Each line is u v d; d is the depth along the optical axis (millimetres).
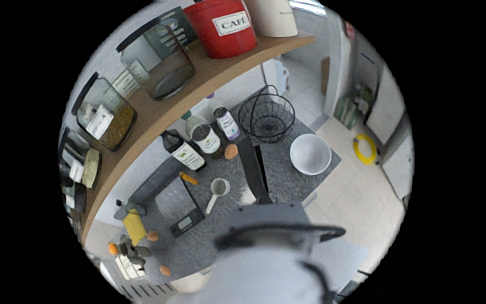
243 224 153
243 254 82
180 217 533
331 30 556
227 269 71
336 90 1103
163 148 546
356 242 906
